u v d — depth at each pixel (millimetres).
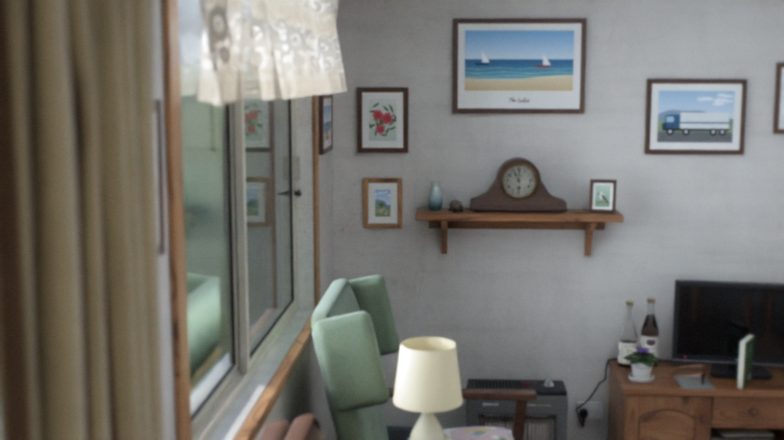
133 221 1288
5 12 884
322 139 3863
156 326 1376
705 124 4166
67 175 1023
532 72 4181
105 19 1184
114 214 1221
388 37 4213
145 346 1328
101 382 1130
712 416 3927
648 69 4163
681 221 4246
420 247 4336
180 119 1883
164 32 1806
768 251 4241
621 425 4002
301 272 3771
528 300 4339
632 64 4164
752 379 4017
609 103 4194
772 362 4046
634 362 3950
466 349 4389
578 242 4288
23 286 928
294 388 3341
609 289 4309
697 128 4170
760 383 3963
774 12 4095
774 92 4143
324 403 4106
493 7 4167
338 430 3086
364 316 3011
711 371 4084
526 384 4139
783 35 4106
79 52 1061
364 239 4347
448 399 2781
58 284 1031
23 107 940
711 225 4241
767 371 4079
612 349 4347
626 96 4185
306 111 3680
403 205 4314
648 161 4219
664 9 4123
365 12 4204
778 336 4026
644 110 4189
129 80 1262
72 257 1043
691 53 4142
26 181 951
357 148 4275
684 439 3927
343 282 3502
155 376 1383
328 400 3097
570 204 4267
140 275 1307
